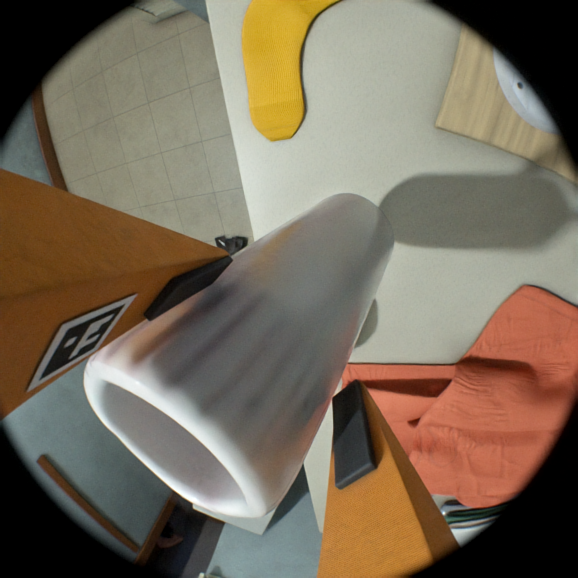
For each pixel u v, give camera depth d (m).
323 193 0.309
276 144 0.297
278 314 0.080
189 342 0.062
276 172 0.311
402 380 0.386
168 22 0.997
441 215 0.288
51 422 1.309
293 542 1.127
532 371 0.317
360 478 0.054
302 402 0.071
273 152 0.302
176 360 0.057
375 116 0.263
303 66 0.258
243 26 0.249
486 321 0.325
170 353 0.058
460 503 0.483
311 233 0.126
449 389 0.312
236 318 0.073
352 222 0.155
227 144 1.180
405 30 0.222
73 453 1.402
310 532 1.158
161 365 0.056
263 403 0.062
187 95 1.123
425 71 0.234
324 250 0.118
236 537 1.179
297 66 0.255
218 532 2.824
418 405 0.345
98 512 1.462
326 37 0.241
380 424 0.063
